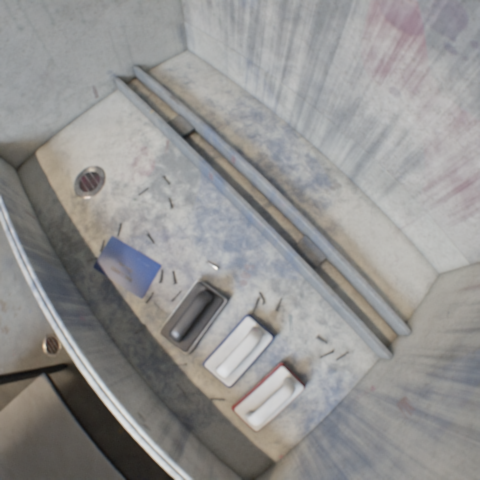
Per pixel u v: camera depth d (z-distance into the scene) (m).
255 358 0.442
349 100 0.429
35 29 0.347
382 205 0.547
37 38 0.365
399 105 0.356
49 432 0.829
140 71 0.595
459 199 0.373
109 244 0.509
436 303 0.443
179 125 0.580
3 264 1.243
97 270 0.492
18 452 0.772
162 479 0.988
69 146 0.574
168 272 0.501
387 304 0.457
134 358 0.451
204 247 0.518
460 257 0.441
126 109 0.610
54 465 0.781
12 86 0.398
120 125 0.595
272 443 0.417
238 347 0.413
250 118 0.613
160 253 0.510
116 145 0.577
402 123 0.375
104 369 0.349
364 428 0.322
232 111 0.617
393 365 0.406
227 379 0.429
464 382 0.239
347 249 0.530
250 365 0.444
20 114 0.461
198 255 0.513
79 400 1.076
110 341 0.443
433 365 0.316
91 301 0.475
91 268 0.494
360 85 0.387
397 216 0.530
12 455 0.761
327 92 0.454
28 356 1.112
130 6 0.457
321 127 0.534
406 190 0.465
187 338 0.445
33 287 0.351
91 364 0.329
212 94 0.632
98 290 0.482
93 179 0.549
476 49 0.206
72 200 0.533
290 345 0.473
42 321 1.175
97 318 0.467
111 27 0.470
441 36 0.230
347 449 0.307
